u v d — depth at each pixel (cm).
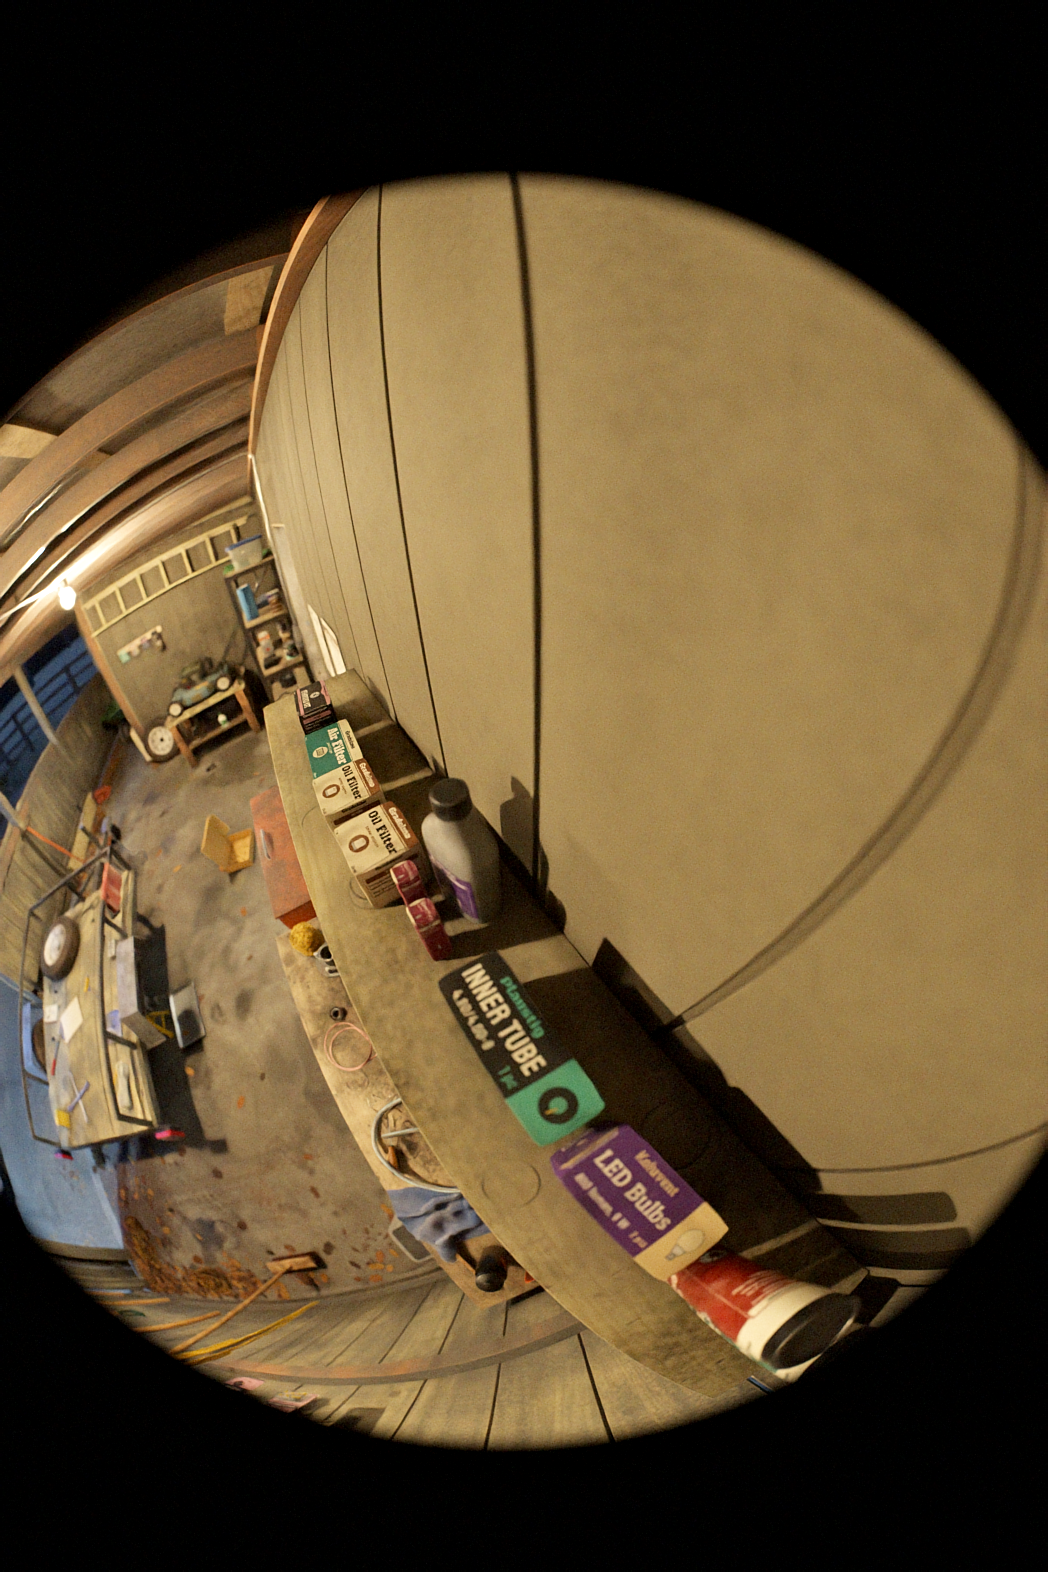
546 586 19.0
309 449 43.7
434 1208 66.1
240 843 270.2
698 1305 7.9
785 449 6.0
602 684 19.3
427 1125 28.4
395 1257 96.6
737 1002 19.8
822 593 8.0
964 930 6.4
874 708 8.2
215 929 219.6
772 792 13.2
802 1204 17.0
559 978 38.1
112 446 41.6
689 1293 9.6
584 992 36.9
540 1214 22.1
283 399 44.8
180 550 245.5
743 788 14.5
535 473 15.2
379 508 32.0
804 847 12.6
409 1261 95.7
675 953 24.0
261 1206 104.4
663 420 8.4
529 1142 27.2
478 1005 26.5
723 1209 19.5
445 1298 60.4
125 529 143.1
